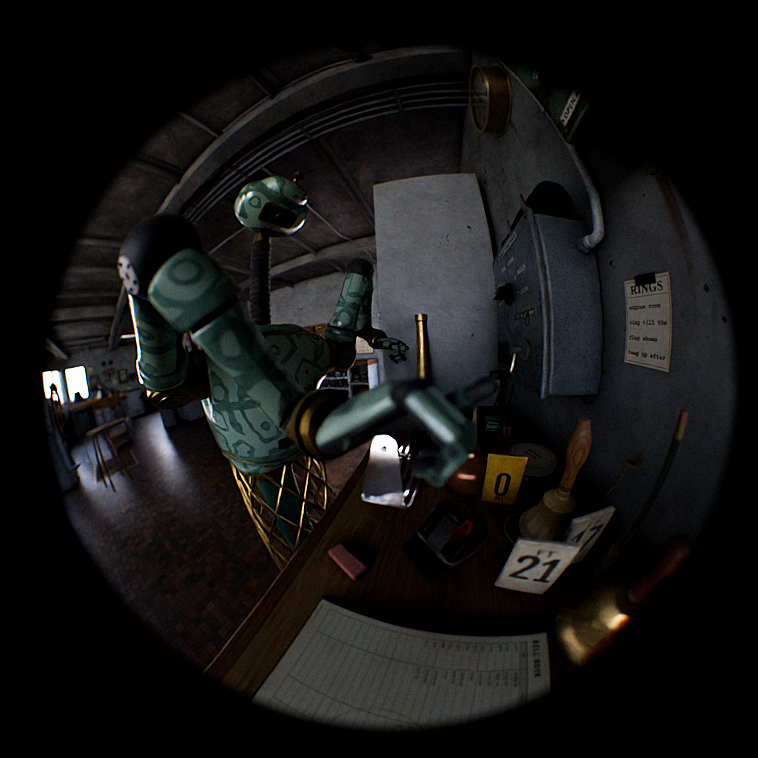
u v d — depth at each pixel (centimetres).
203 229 92.3
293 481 52.6
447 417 9.7
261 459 31.9
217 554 69.1
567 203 14.9
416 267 69.2
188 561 55.0
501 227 51.8
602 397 20.5
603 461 18.8
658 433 9.7
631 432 14.1
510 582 11.4
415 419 10.0
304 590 13.0
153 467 132.9
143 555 38.9
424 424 9.7
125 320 145.9
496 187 44.1
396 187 62.1
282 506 48.3
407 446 34.9
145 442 186.6
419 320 51.0
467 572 14.9
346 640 8.0
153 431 235.2
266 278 31.9
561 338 21.4
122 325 152.8
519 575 10.9
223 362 12.5
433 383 77.3
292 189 23.4
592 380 21.1
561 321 21.0
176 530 72.3
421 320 50.9
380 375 281.1
